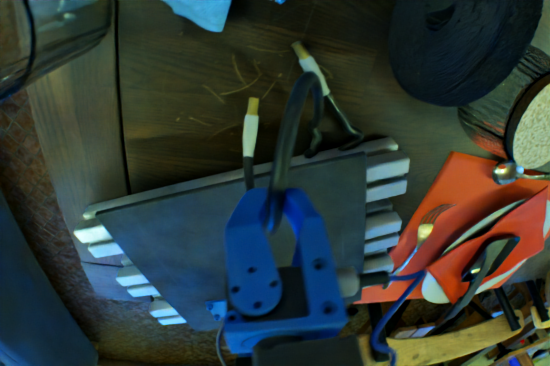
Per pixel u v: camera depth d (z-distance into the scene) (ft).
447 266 1.289
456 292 1.484
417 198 1.038
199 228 0.773
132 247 0.789
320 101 0.632
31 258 3.931
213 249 0.832
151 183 0.841
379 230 0.912
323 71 0.704
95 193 0.834
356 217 0.828
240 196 0.723
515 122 0.569
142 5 0.544
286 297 0.292
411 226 1.135
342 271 0.339
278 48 0.655
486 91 0.419
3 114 2.802
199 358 7.928
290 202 0.412
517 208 1.056
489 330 1.864
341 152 0.822
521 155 0.617
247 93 0.716
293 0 0.589
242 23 0.607
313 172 0.707
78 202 0.846
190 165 0.823
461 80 0.418
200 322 1.110
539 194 1.016
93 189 0.824
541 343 5.412
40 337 3.973
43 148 0.709
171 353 7.521
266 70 0.685
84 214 0.815
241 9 0.587
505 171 1.018
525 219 1.182
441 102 0.491
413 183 0.987
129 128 0.722
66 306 5.538
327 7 0.606
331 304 0.284
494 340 1.819
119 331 6.429
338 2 0.601
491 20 0.349
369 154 0.817
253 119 0.686
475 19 0.378
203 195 0.705
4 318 3.070
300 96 0.404
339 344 0.264
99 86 0.639
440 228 1.180
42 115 0.650
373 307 1.620
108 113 0.687
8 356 3.082
